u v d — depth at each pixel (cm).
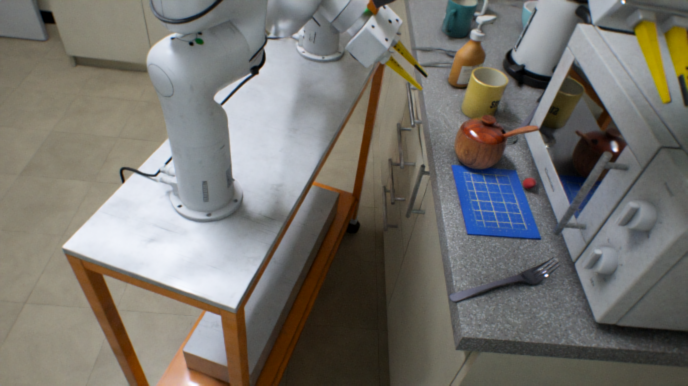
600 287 72.6
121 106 243.9
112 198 86.0
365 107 266.6
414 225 130.4
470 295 75.1
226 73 69.4
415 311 119.2
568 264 82.4
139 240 80.3
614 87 73.8
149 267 76.9
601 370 77.2
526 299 76.4
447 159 98.5
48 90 246.4
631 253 66.4
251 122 105.3
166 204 86.4
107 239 79.7
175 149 76.0
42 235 184.6
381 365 163.2
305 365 160.2
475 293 75.3
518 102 116.4
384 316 176.4
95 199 199.8
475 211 88.4
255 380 130.6
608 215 72.5
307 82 118.6
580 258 78.7
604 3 48.6
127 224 82.3
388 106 203.0
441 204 89.2
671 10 47.5
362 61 85.3
